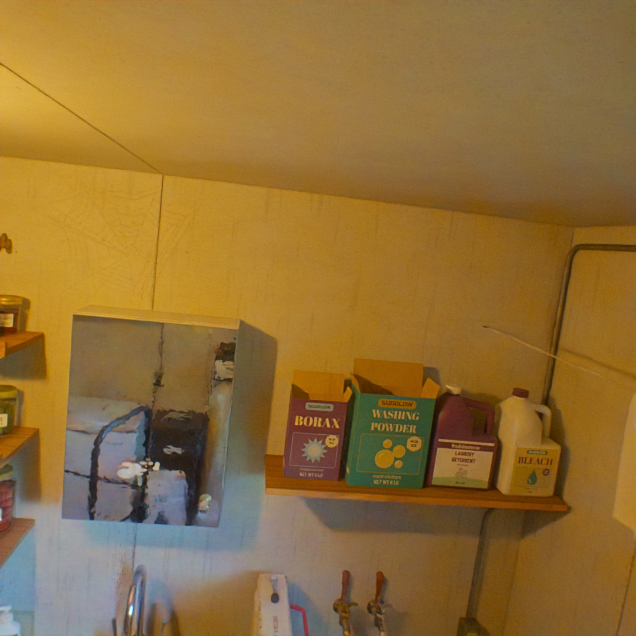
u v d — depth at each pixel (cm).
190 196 144.6
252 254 148.4
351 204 149.3
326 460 142.5
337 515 161.6
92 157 120.7
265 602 143.4
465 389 160.3
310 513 160.7
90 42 42.4
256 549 160.5
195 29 37.4
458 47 35.3
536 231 155.8
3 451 131.3
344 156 83.0
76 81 55.1
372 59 39.5
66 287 144.5
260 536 160.1
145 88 55.1
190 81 50.7
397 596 167.5
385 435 140.9
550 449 144.6
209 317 146.7
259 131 71.0
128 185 142.6
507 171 79.3
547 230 156.1
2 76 56.0
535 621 156.3
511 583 171.0
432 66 39.4
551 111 46.9
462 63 38.1
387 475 142.5
